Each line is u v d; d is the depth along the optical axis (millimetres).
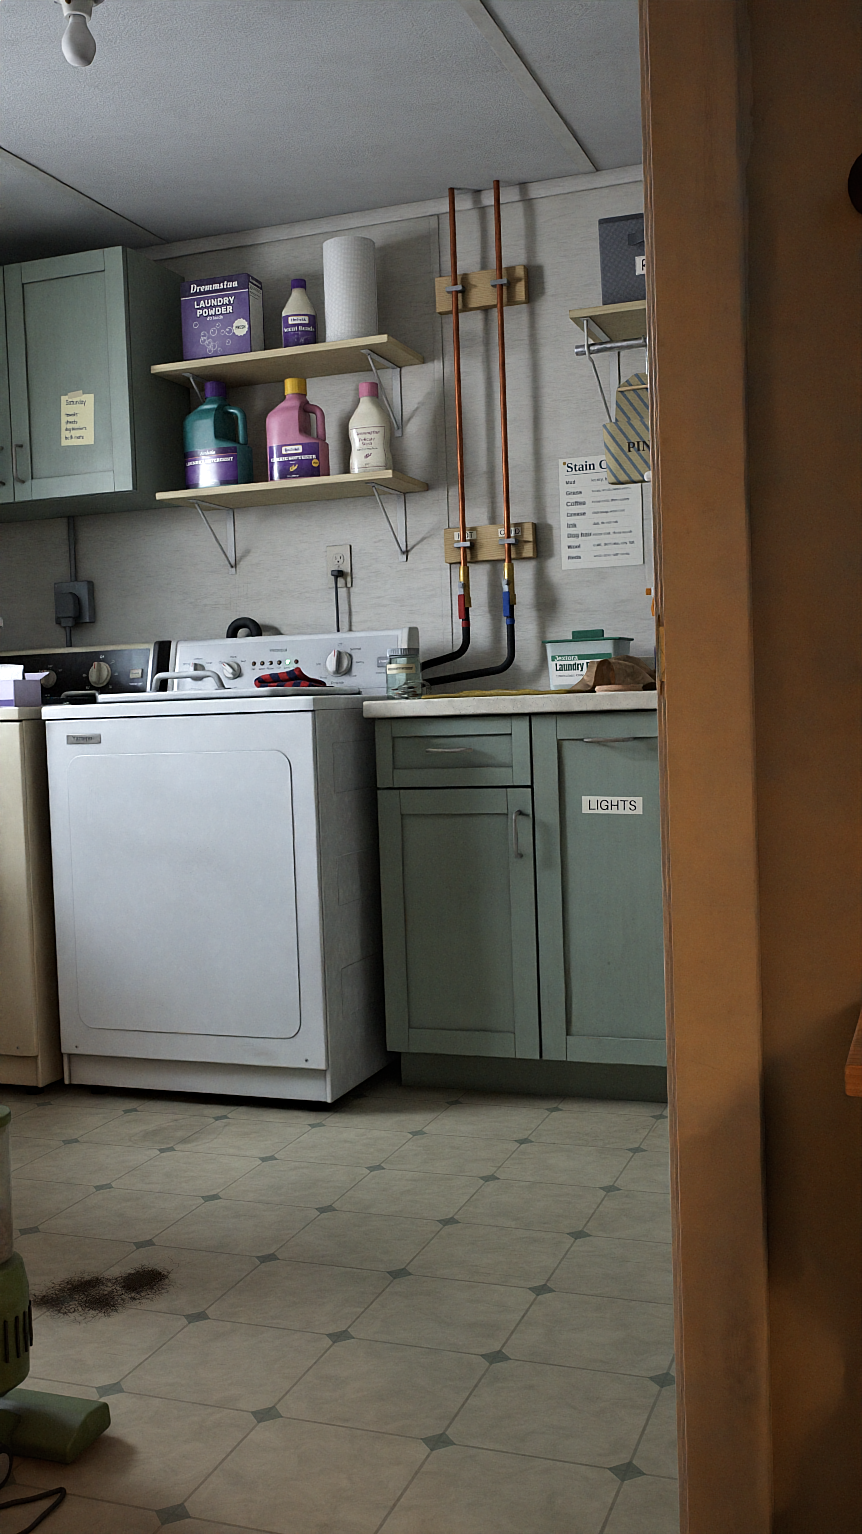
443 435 3714
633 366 3534
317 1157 2806
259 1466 1664
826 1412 998
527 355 3627
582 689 3171
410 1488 1606
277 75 2938
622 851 3016
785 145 959
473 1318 2045
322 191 3605
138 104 3054
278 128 3206
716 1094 998
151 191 3564
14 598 4212
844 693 966
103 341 3699
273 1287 2180
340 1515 1557
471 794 3119
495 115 3177
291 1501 1588
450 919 3161
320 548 3858
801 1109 992
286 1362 1928
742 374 963
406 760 3176
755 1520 1004
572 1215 2441
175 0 2615
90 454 3732
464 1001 3161
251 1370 1908
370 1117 3067
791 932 987
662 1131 2895
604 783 3021
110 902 3228
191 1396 1841
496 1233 2370
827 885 977
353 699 3226
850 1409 992
